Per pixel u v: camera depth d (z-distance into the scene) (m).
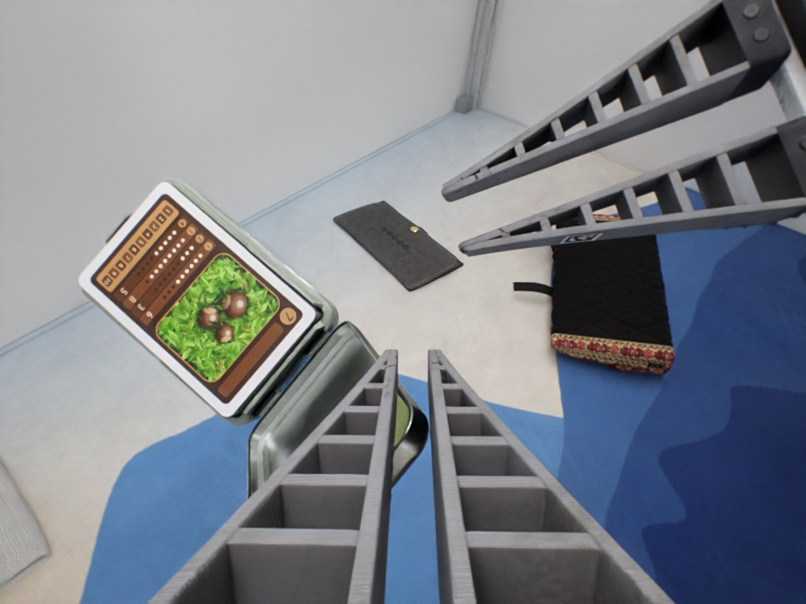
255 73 0.631
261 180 0.730
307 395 0.225
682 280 0.725
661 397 0.572
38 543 0.402
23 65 0.438
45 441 0.476
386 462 0.089
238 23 0.579
